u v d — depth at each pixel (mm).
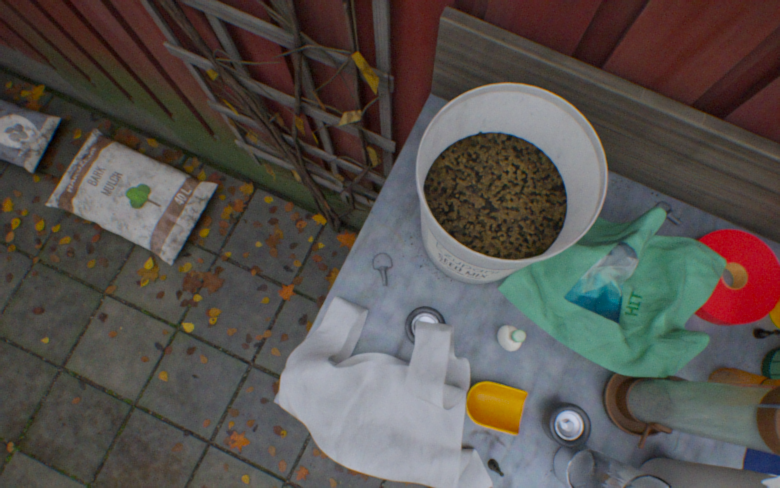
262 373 1314
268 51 648
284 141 872
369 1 485
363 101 677
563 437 435
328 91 679
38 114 1376
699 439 474
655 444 473
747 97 381
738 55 346
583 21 377
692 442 474
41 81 1453
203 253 1370
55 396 1300
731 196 470
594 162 359
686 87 394
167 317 1338
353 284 499
